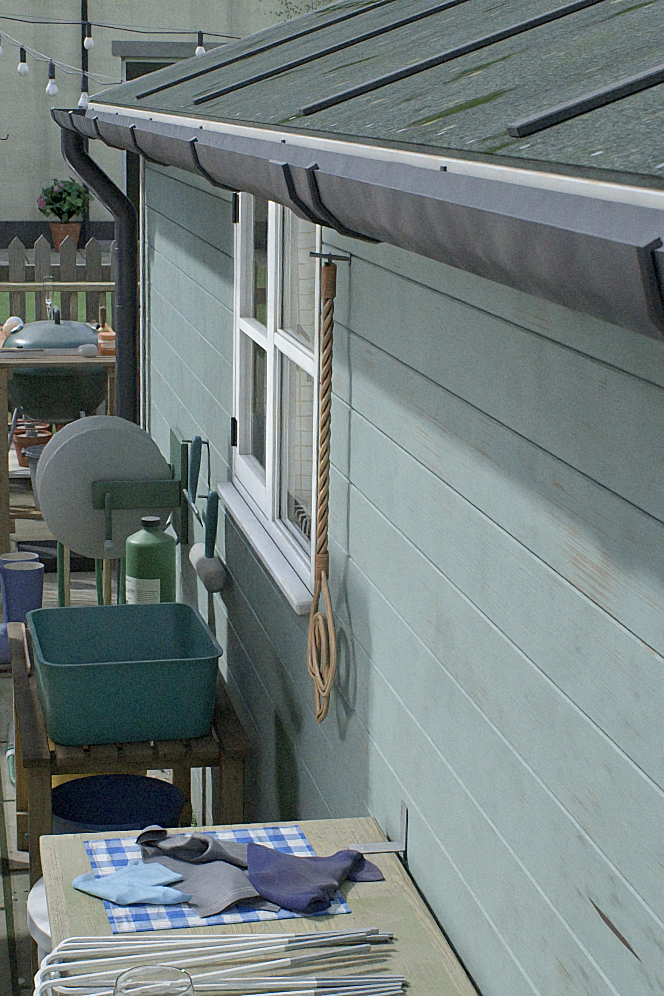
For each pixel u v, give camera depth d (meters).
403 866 2.532
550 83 1.813
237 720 3.843
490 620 2.102
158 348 5.361
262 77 3.503
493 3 3.216
